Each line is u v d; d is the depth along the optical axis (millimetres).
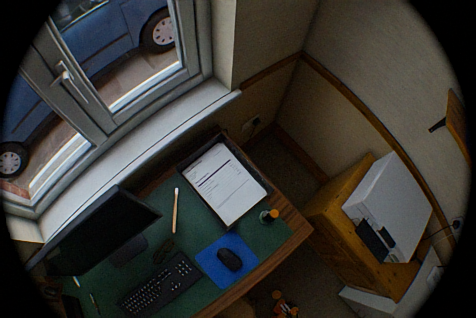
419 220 689
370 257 813
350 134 1098
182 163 854
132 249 747
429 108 564
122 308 641
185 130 796
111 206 450
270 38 723
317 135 1370
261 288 1379
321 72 976
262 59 820
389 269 785
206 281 738
